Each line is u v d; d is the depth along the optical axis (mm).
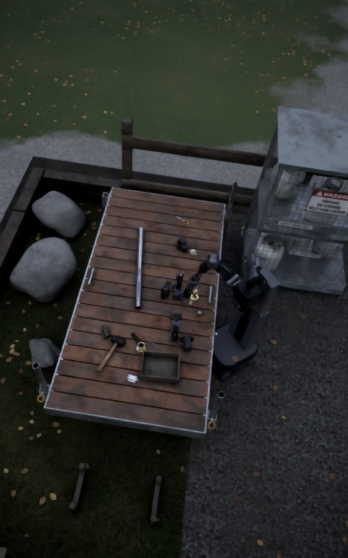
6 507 3425
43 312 4454
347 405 4111
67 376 3528
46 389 3406
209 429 3623
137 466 3668
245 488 3629
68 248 4514
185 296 3685
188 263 4263
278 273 4835
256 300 3423
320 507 3587
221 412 3986
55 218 4870
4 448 3674
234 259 5035
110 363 3601
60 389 3444
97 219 5239
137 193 4771
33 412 3859
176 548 3345
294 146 3657
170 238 4431
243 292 3346
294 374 4256
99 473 3615
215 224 4586
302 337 4502
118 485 3573
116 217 4544
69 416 3435
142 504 3506
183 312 3935
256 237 4245
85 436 3778
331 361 4367
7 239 4610
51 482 3551
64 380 3489
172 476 3639
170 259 4275
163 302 3985
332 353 4420
